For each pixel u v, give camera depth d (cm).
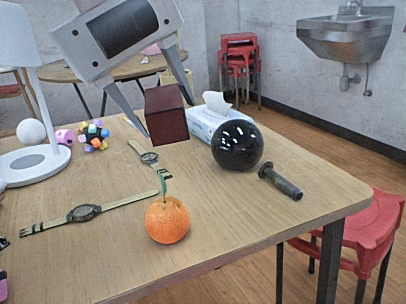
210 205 58.3
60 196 65.2
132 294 43.7
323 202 56.4
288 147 75.9
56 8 256.9
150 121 42.1
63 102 284.0
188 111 85.6
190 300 130.1
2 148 89.5
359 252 86.0
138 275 45.3
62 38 33.6
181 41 295.0
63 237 53.9
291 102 289.9
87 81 35.9
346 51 188.8
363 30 182.7
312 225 53.3
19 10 62.7
